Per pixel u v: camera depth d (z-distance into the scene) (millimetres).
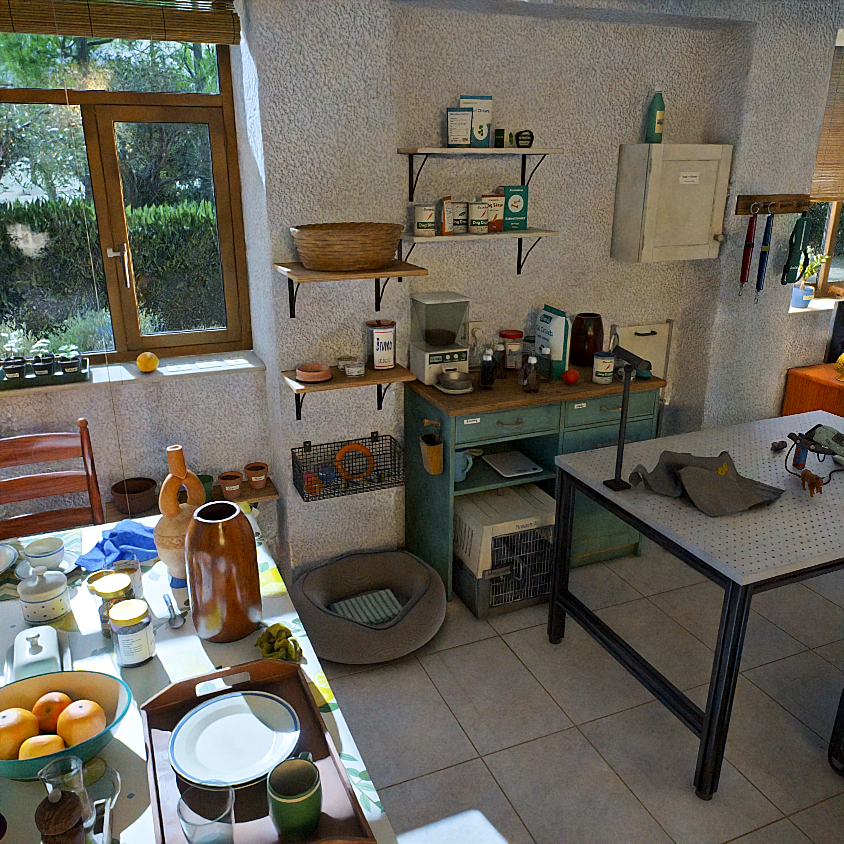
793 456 2465
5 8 2047
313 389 2440
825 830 1937
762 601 2937
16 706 1219
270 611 1548
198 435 2823
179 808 1070
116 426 2487
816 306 3917
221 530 1372
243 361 2852
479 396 2775
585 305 3310
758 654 2623
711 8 2818
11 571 1690
